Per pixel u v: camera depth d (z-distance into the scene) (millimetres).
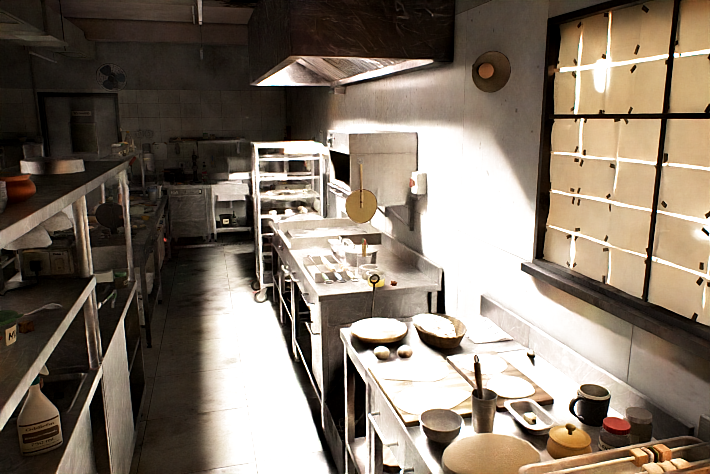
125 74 7821
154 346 4457
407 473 1761
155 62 8128
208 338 4615
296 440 3152
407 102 3578
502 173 2480
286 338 4610
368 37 2746
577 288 1958
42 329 1562
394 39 2782
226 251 7620
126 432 2660
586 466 1328
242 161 8742
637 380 1754
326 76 5024
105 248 4171
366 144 3366
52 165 2400
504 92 2423
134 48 8018
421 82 3330
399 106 3728
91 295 2085
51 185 1989
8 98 7725
